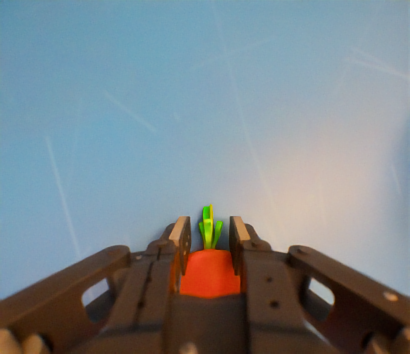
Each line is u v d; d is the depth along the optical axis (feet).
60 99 0.437
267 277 0.170
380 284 0.184
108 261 0.220
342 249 0.455
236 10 0.451
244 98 0.450
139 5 0.444
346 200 0.456
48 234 0.434
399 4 0.463
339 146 0.456
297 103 0.454
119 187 0.440
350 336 0.186
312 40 0.456
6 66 0.433
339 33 0.458
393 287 0.458
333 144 0.456
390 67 0.462
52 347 0.176
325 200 0.454
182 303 0.165
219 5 0.450
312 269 0.213
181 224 0.338
